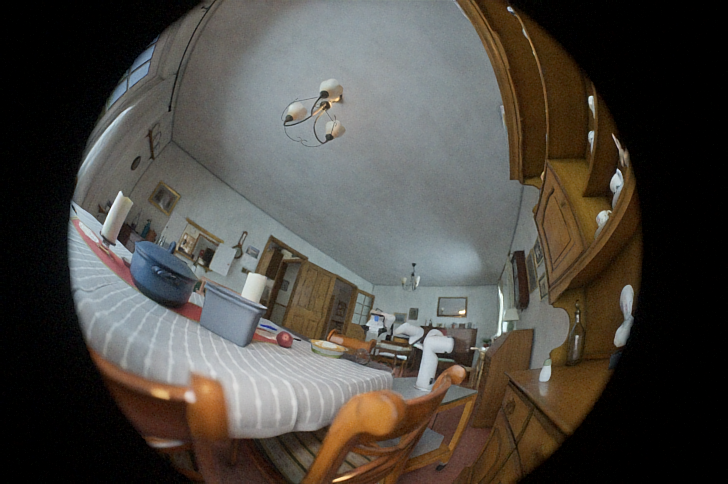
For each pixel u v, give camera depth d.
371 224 2.689
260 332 0.682
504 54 0.214
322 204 2.506
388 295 5.408
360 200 2.243
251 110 1.222
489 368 1.064
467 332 3.281
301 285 3.558
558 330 0.516
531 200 1.086
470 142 1.129
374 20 0.449
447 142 1.219
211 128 1.388
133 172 0.834
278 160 1.851
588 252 0.184
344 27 0.523
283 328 1.111
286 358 0.456
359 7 0.352
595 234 0.149
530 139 0.536
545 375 0.205
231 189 2.531
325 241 3.652
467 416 0.501
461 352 2.932
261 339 0.566
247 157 1.849
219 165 2.031
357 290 5.079
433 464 0.393
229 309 0.401
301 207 2.693
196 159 1.915
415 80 0.831
